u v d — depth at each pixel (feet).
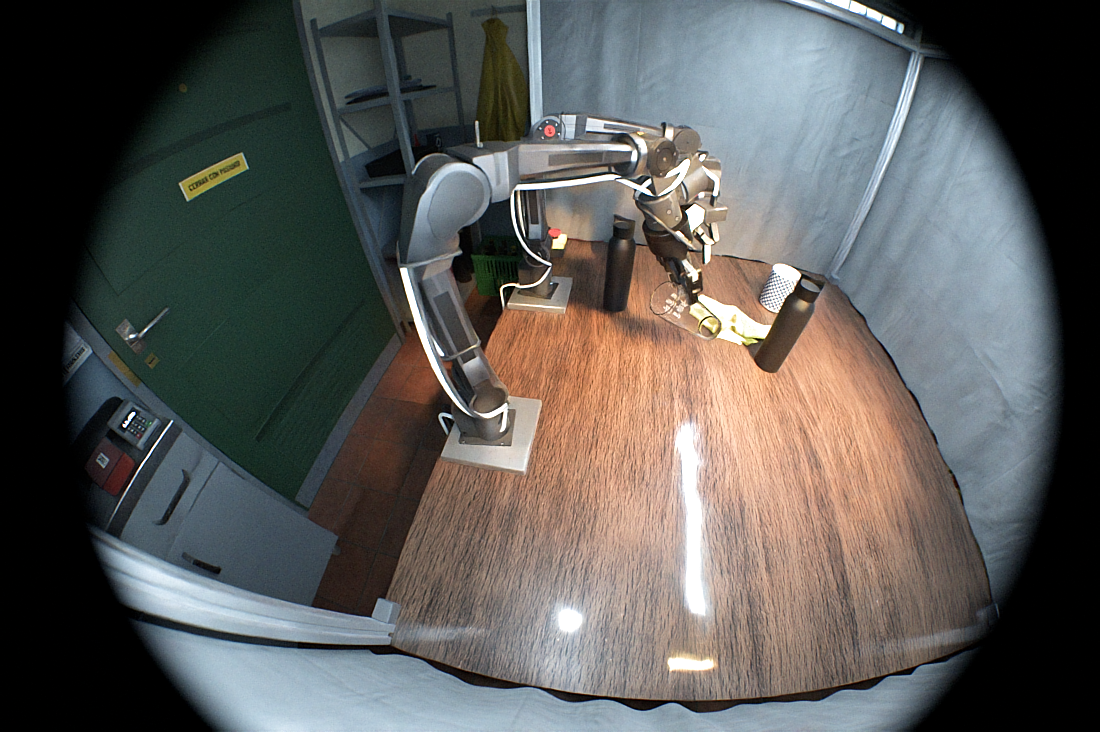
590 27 2.105
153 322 1.707
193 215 1.999
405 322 6.476
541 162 0.989
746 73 2.151
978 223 1.363
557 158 1.007
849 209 2.750
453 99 5.227
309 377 3.973
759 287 3.094
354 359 4.924
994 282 1.285
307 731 0.299
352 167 4.106
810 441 1.861
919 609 1.056
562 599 1.333
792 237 3.184
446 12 3.982
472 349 1.335
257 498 2.310
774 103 2.269
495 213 7.040
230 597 0.482
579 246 3.592
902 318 2.268
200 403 2.369
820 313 2.827
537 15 1.988
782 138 2.480
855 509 1.520
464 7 3.924
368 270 4.988
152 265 1.700
